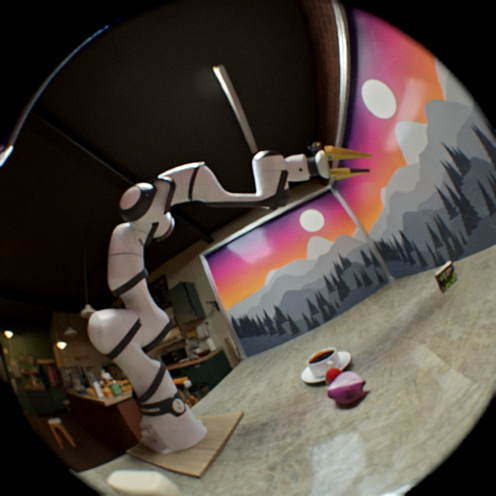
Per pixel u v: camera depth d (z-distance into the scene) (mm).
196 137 1463
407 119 292
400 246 793
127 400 867
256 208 3190
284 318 1202
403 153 438
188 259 3369
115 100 635
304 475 94
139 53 333
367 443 104
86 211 1410
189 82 849
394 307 561
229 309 1319
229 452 200
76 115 469
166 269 3484
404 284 727
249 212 3211
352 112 545
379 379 242
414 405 108
